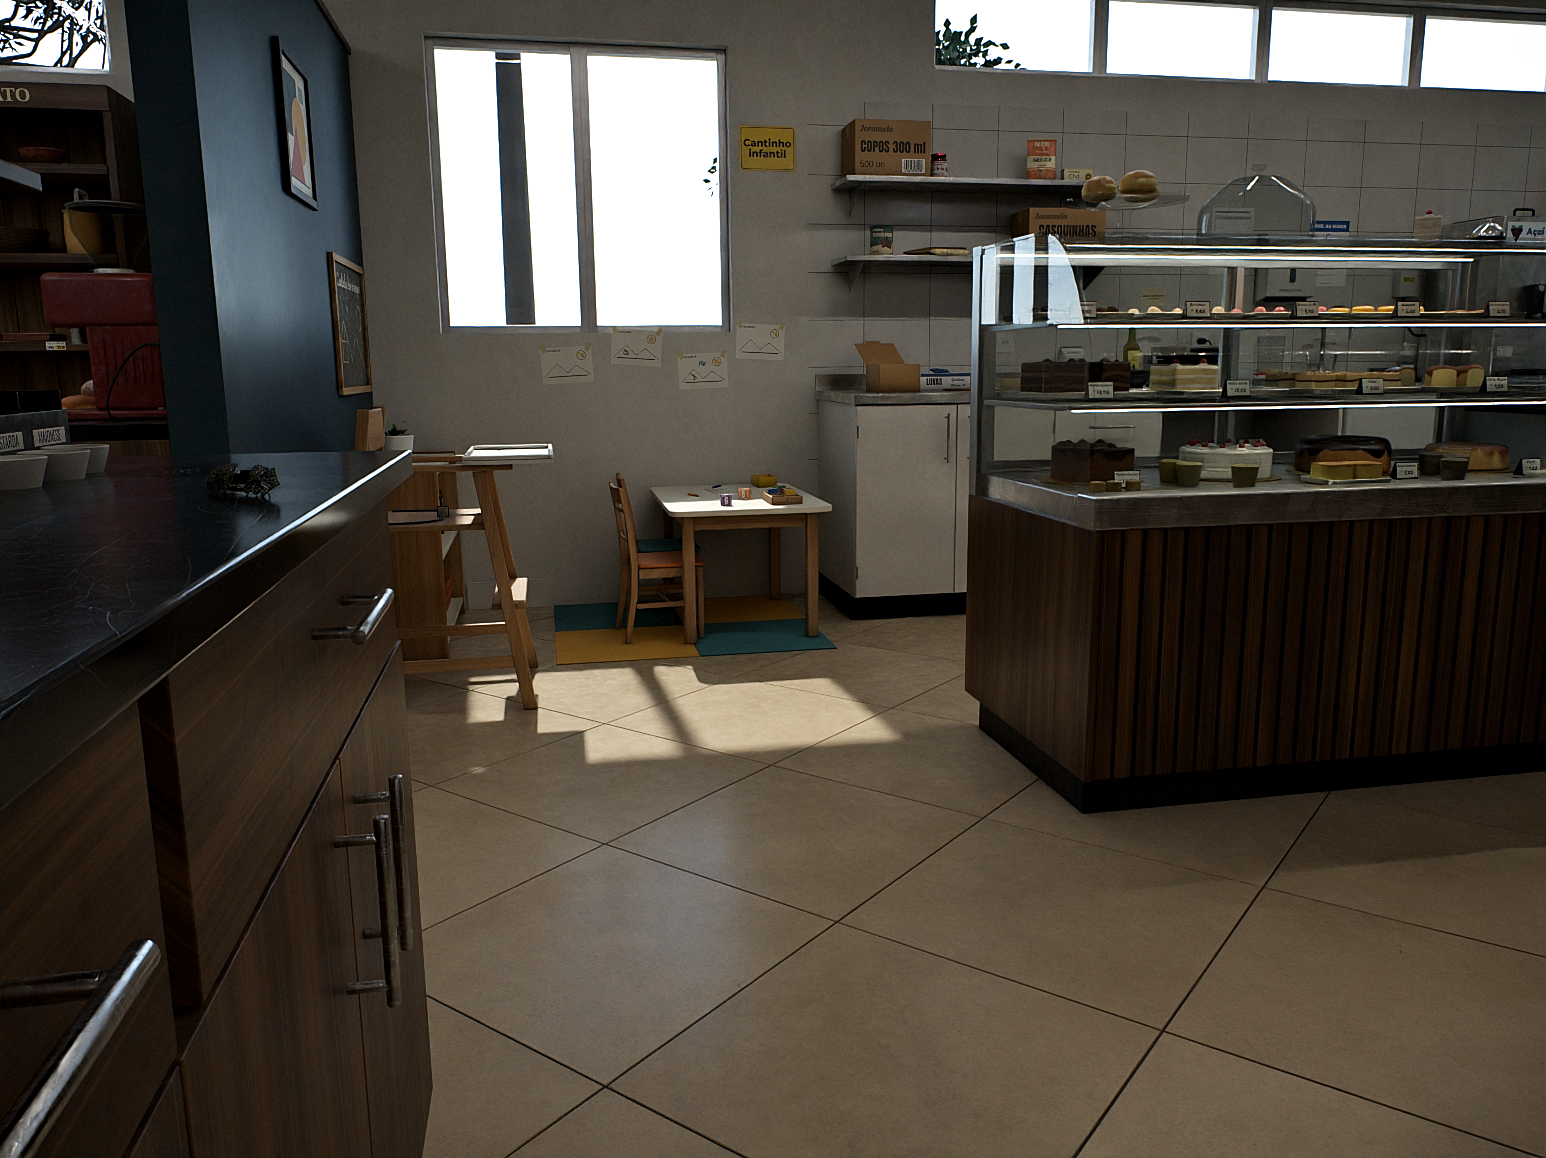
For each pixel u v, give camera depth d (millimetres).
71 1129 413
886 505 4451
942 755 2986
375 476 1044
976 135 4912
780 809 2635
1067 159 5010
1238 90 5110
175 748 544
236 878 634
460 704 3481
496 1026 1779
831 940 2034
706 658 3998
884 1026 1768
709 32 4624
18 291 4270
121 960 377
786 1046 1719
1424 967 1924
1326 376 2902
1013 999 1840
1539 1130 1516
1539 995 1837
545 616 4694
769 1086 1624
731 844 2445
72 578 525
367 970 1029
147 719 539
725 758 2980
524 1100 1599
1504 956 1957
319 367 3539
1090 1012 1801
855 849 2414
